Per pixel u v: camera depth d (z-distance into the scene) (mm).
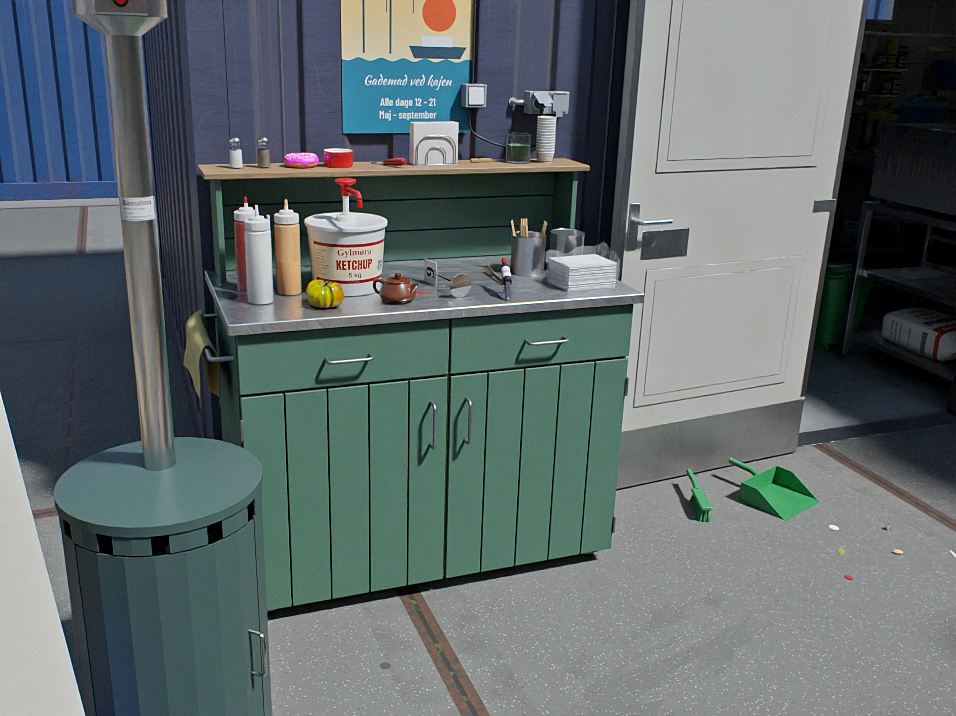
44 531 3141
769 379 3717
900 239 7000
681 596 2898
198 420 3707
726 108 3209
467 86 2929
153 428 1784
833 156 3500
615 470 2953
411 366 2580
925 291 4582
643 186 3166
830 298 5103
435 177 2990
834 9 3281
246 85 2740
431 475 2716
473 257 3120
